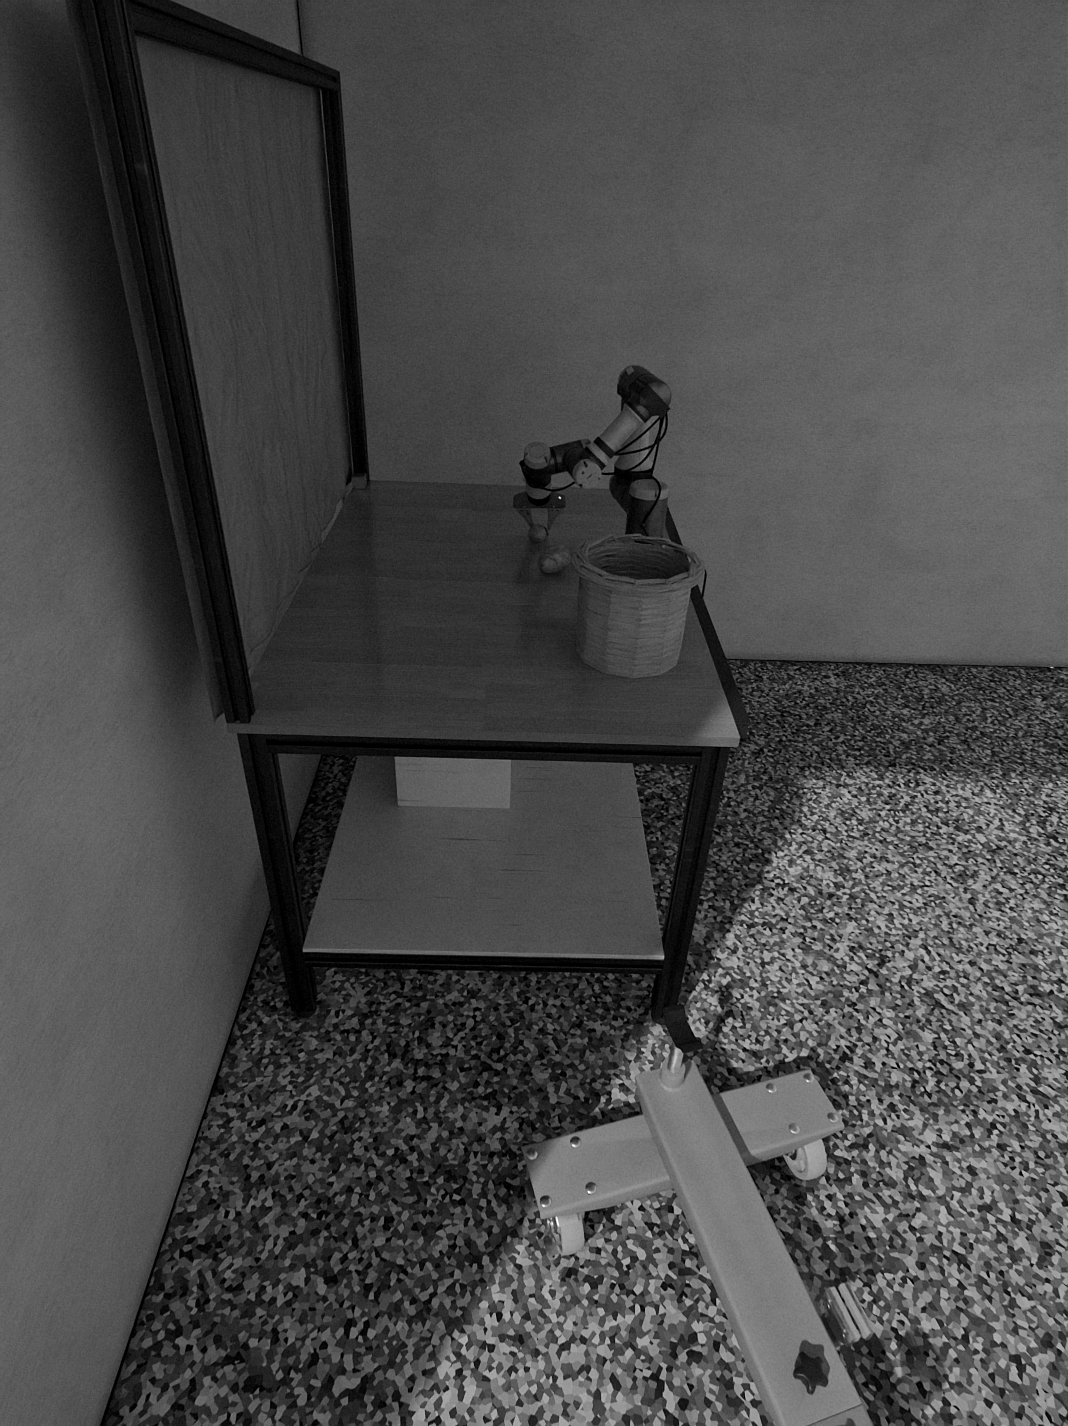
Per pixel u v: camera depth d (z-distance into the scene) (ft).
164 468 3.953
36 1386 3.635
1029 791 8.899
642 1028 6.293
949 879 7.746
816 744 9.468
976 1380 4.540
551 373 8.991
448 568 6.584
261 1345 4.545
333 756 8.934
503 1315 4.707
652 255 8.384
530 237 8.279
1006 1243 5.128
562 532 7.302
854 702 10.243
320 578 6.342
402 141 7.826
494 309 8.634
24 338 3.365
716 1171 4.777
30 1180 3.551
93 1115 4.089
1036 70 7.610
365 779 7.400
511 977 6.634
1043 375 9.089
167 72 3.835
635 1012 6.408
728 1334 4.673
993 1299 4.870
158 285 3.492
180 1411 4.297
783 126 7.811
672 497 9.777
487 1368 4.499
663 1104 5.103
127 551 4.310
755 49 7.492
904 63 7.566
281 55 4.960
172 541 4.878
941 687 10.622
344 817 6.972
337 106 6.479
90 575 3.937
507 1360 4.532
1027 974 6.860
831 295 8.614
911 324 8.781
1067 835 8.328
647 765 9.018
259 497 5.380
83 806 3.922
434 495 7.953
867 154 7.944
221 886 5.863
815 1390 3.940
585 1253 4.989
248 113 4.914
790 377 9.056
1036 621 10.774
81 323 3.803
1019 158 7.982
